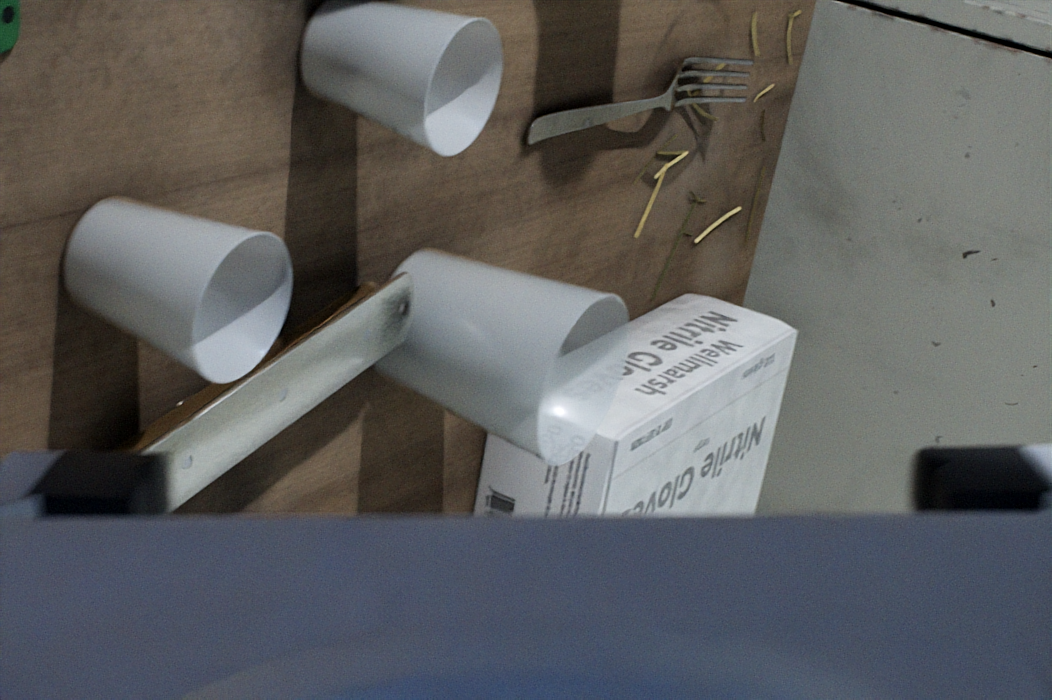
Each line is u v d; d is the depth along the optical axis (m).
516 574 0.125
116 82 0.615
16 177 0.590
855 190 1.202
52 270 0.619
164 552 0.129
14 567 0.127
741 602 0.120
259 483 0.768
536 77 0.854
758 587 0.122
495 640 0.078
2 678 0.110
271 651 0.113
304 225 0.735
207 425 0.680
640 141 0.970
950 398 1.199
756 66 1.069
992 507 0.171
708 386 0.974
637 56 0.935
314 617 0.118
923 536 0.131
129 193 0.639
